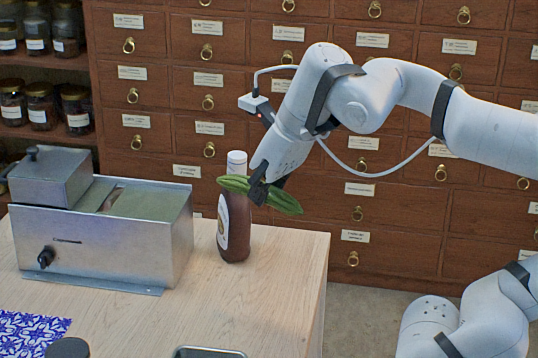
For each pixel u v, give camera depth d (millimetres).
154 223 1484
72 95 3004
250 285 1575
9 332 1435
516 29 2404
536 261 1068
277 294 1550
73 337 1297
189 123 2782
